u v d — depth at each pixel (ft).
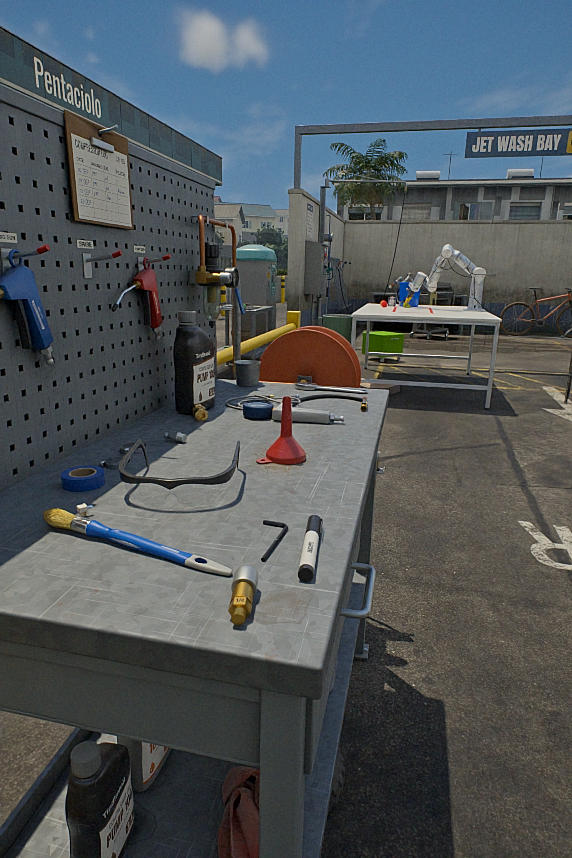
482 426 14.576
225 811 2.909
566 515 9.254
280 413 3.931
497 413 16.007
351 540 2.230
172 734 1.890
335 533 2.284
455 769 4.464
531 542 8.292
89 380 3.297
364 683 5.380
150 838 2.890
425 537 8.386
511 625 6.315
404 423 14.748
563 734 4.825
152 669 1.765
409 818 4.055
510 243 36.665
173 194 4.200
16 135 2.551
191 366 3.991
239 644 1.595
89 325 3.251
